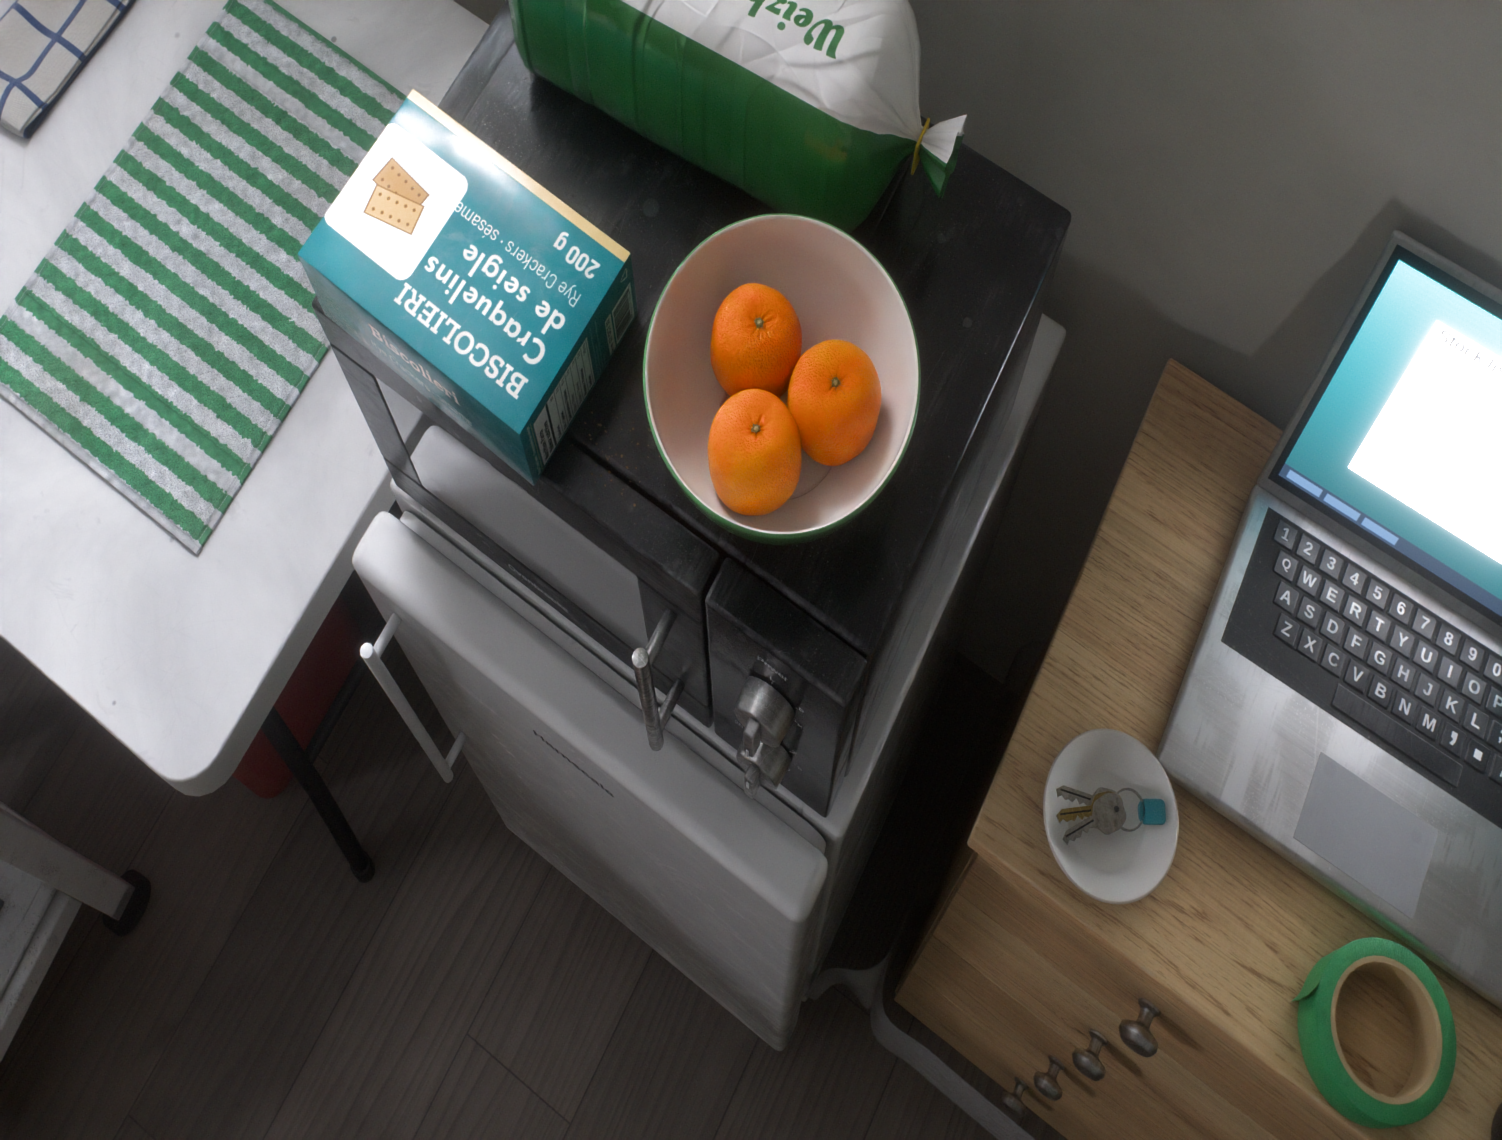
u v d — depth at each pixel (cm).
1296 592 109.7
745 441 82.1
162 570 125.8
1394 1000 101.4
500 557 110.8
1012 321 92.2
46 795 194.9
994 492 116.9
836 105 84.0
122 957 187.7
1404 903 102.0
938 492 88.3
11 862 155.6
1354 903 102.4
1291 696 107.1
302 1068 182.9
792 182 89.1
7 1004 165.5
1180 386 117.5
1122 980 111.6
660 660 102.9
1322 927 103.1
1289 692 107.2
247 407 130.5
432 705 198.7
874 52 84.1
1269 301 111.2
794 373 84.7
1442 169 92.4
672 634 95.9
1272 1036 100.6
